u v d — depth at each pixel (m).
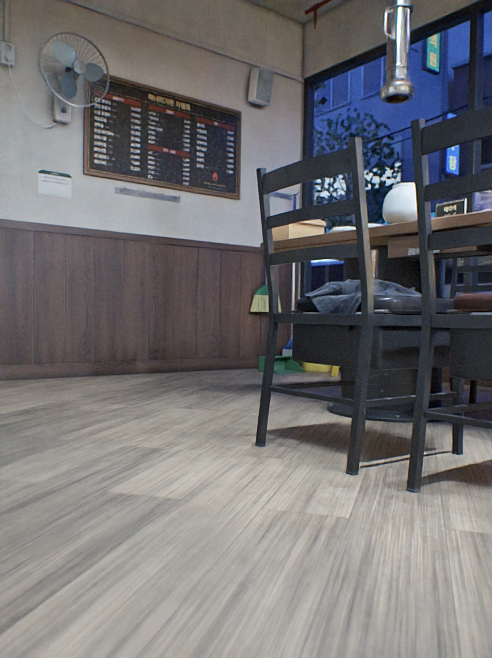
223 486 1.400
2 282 3.527
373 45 4.321
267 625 0.770
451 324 1.351
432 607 0.825
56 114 3.643
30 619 0.775
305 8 4.649
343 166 1.533
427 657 0.703
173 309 4.239
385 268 2.382
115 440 1.895
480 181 1.241
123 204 3.980
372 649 0.718
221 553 1.002
